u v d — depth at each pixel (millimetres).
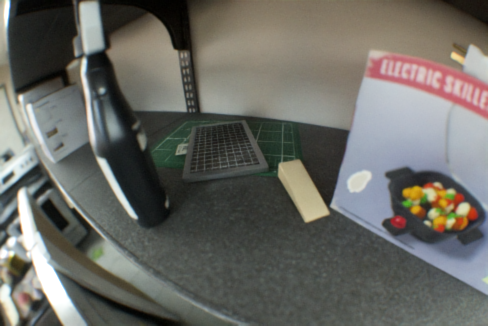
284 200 219
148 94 613
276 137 358
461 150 73
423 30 199
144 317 713
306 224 186
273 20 336
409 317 77
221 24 382
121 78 626
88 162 326
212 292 129
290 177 224
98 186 252
